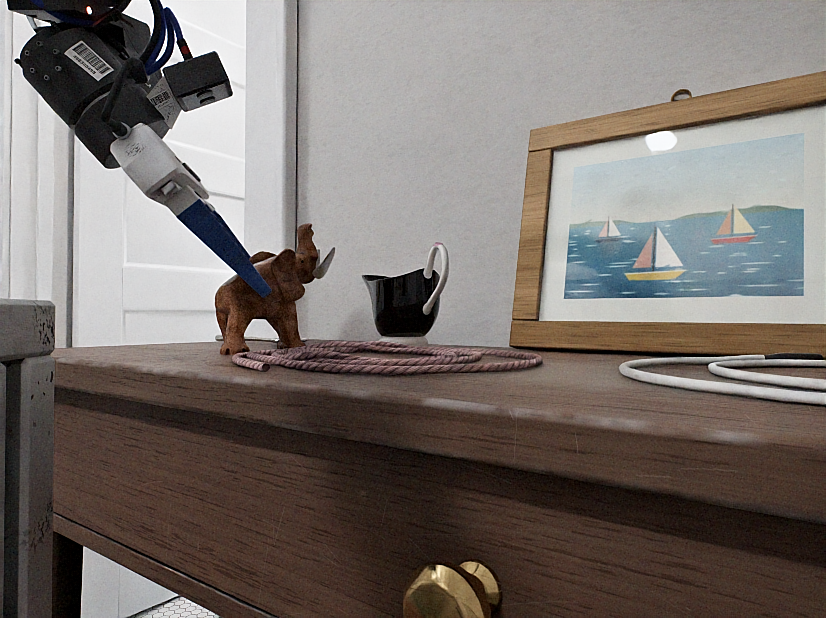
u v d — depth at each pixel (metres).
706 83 0.462
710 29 0.461
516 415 0.189
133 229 1.493
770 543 0.160
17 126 1.305
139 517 0.354
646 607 0.179
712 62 0.460
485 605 0.186
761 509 0.148
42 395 0.158
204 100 0.437
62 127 1.384
